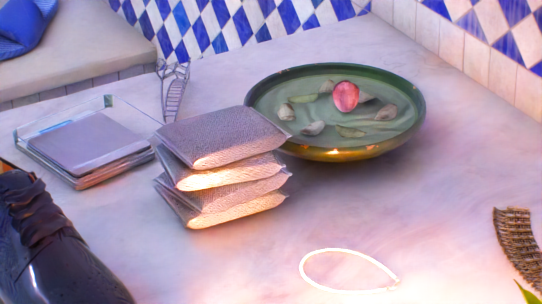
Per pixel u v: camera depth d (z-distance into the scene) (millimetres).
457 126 1715
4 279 1387
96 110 1760
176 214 1542
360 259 1488
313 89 1730
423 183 1610
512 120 1725
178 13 2539
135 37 2694
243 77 1827
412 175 1624
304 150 1595
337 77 1755
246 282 1457
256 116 1575
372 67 1748
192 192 1522
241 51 1887
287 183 1614
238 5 2328
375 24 1949
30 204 1384
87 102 1778
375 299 1430
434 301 1426
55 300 1350
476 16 1777
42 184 1403
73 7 2807
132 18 2725
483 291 1439
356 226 1540
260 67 1849
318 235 1526
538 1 1663
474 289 1442
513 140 1686
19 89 2555
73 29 2726
